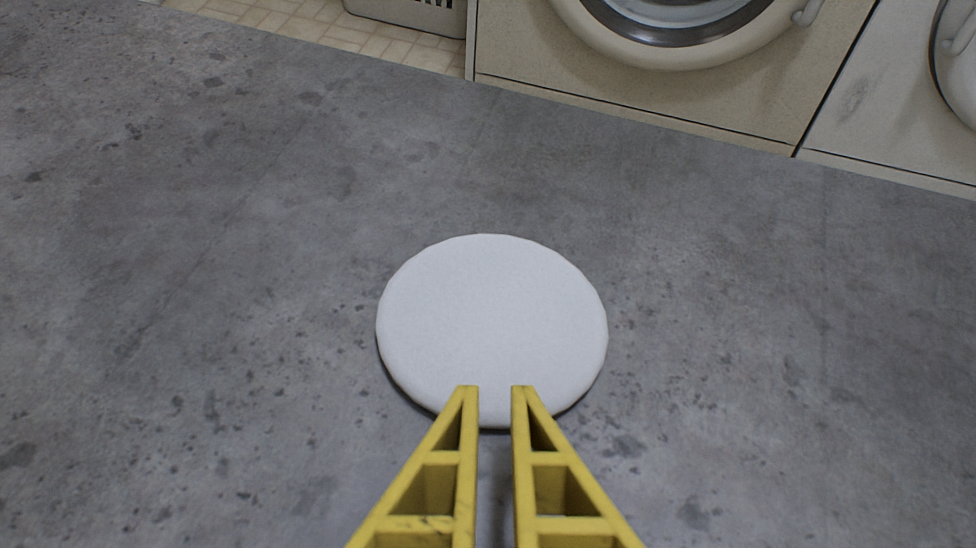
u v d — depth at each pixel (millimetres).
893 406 152
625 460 140
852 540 133
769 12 1010
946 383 157
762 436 146
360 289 164
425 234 177
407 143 199
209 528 128
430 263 163
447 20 1534
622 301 166
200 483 133
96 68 213
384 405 145
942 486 141
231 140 195
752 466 141
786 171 200
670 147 204
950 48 929
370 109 208
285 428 141
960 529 135
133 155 189
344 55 224
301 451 138
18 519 127
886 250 182
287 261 169
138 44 222
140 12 233
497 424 140
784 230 185
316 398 146
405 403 146
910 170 1177
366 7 1578
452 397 122
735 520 134
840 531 134
